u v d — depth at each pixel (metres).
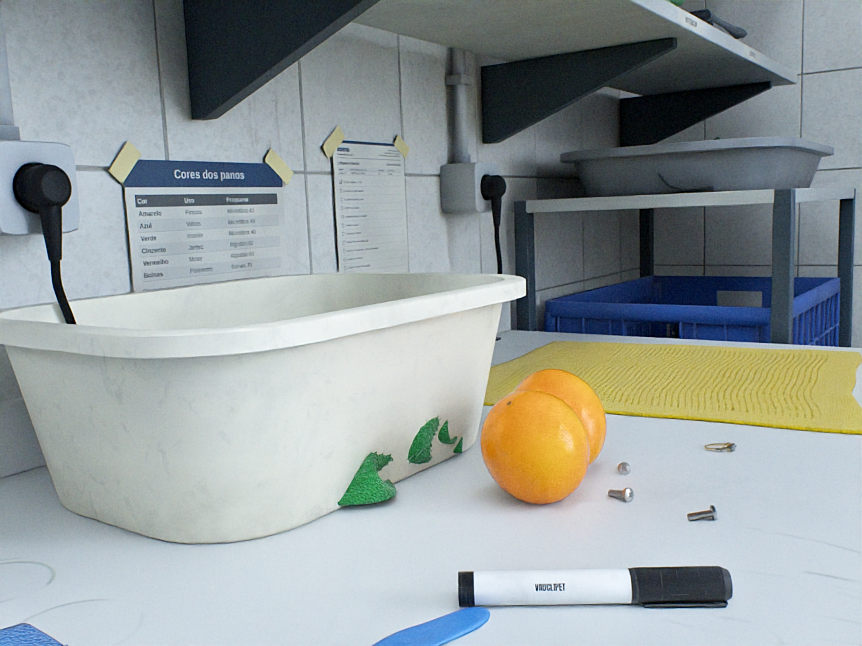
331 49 1.018
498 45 1.144
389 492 0.581
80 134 0.746
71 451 0.563
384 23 0.982
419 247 1.191
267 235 0.936
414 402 0.623
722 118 1.864
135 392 0.498
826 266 1.788
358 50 1.060
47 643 0.400
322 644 0.398
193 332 0.459
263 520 0.526
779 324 1.172
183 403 0.489
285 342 0.478
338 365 0.543
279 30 0.763
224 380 0.487
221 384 0.487
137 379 0.493
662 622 0.405
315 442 0.540
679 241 1.954
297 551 0.509
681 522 0.530
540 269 1.510
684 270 1.957
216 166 0.871
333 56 1.021
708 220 1.911
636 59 1.165
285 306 0.851
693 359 1.055
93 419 0.534
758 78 1.566
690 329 1.294
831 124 1.745
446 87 1.230
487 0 0.893
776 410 0.788
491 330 0.696
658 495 0.580
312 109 0.995
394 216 1.131
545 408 0.549
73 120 0.740
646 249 1.862
